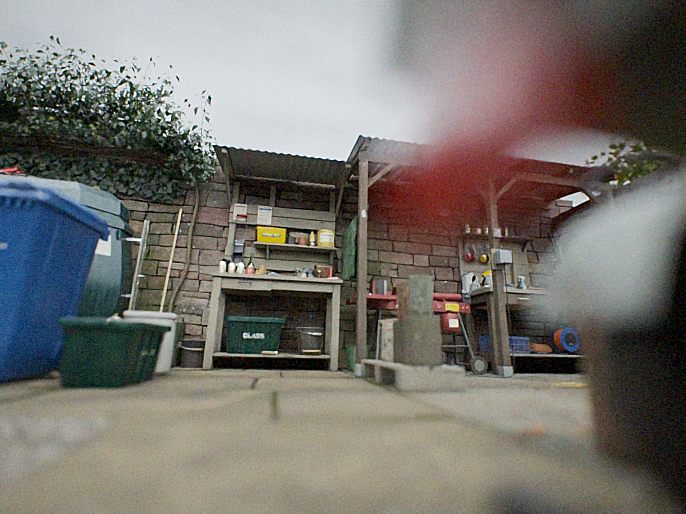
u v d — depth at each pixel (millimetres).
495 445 882
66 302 2090
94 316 2776
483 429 1097
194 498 539
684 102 176
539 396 1849
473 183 122
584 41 143
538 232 4600
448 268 4235
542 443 917
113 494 544
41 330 1912
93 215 2225
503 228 4390
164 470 649
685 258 383
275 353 3114
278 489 582
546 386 2377
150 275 3591
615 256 375
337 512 508
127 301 3103
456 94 135
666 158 301
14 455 721
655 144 211
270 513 500
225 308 3565
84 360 1703
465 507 533
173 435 887
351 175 4257
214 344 3077
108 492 551
